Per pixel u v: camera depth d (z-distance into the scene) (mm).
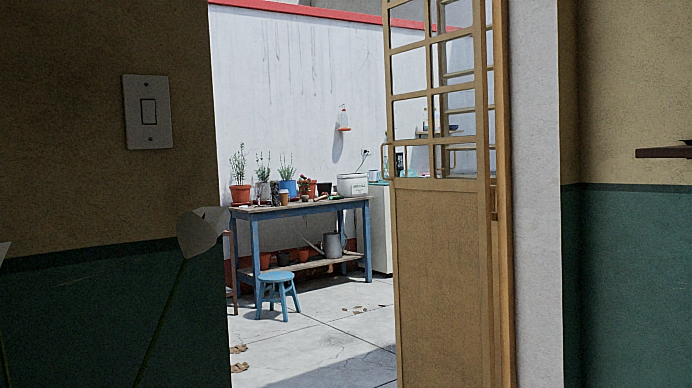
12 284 732
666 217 1363
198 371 891
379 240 4823
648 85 1373
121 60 805
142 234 831
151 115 825
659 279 1389
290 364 2967
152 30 830
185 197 869
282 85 4642
